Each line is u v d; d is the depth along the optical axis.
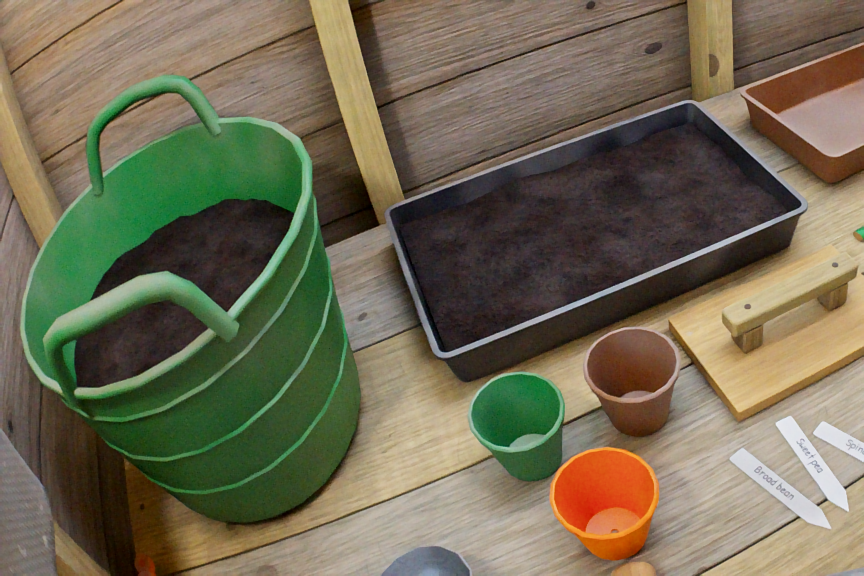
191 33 0.634
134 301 0.335
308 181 0.499
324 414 0.531
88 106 0.593
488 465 0.582
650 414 0.570
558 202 0.770
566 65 0.901
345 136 0.797
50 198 0.587
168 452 0.413
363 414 0.624
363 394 0.641
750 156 0.788
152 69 0.625
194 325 0.492
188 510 0.528
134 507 0.520
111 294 0.327
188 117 0.677
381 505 0.550
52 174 0.594
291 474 0.509
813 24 1.066
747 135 0.909
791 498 0.540
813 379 0.621
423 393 0.642
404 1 0.752
